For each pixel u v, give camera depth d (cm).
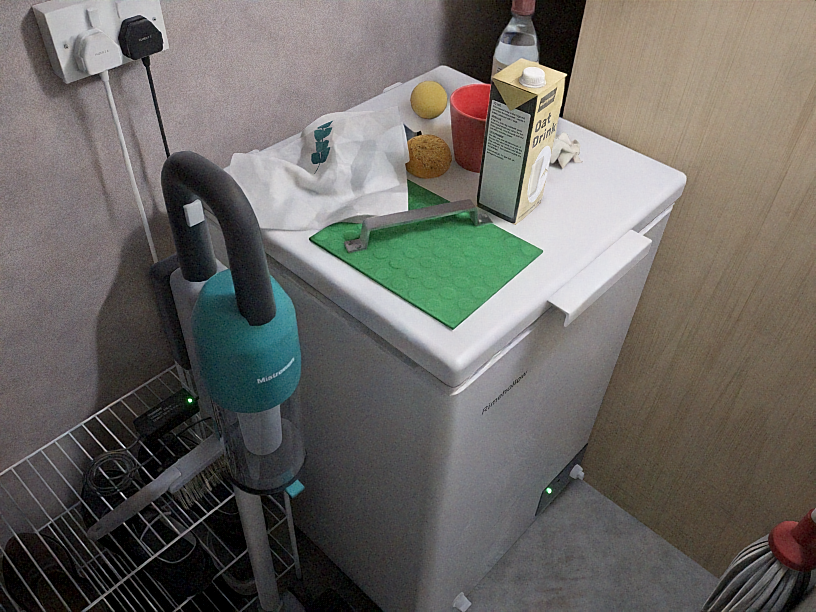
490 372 87.3
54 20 83.3
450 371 79.2
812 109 91.7
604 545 155.1
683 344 125.6
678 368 129.1
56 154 95.4
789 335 110.2
